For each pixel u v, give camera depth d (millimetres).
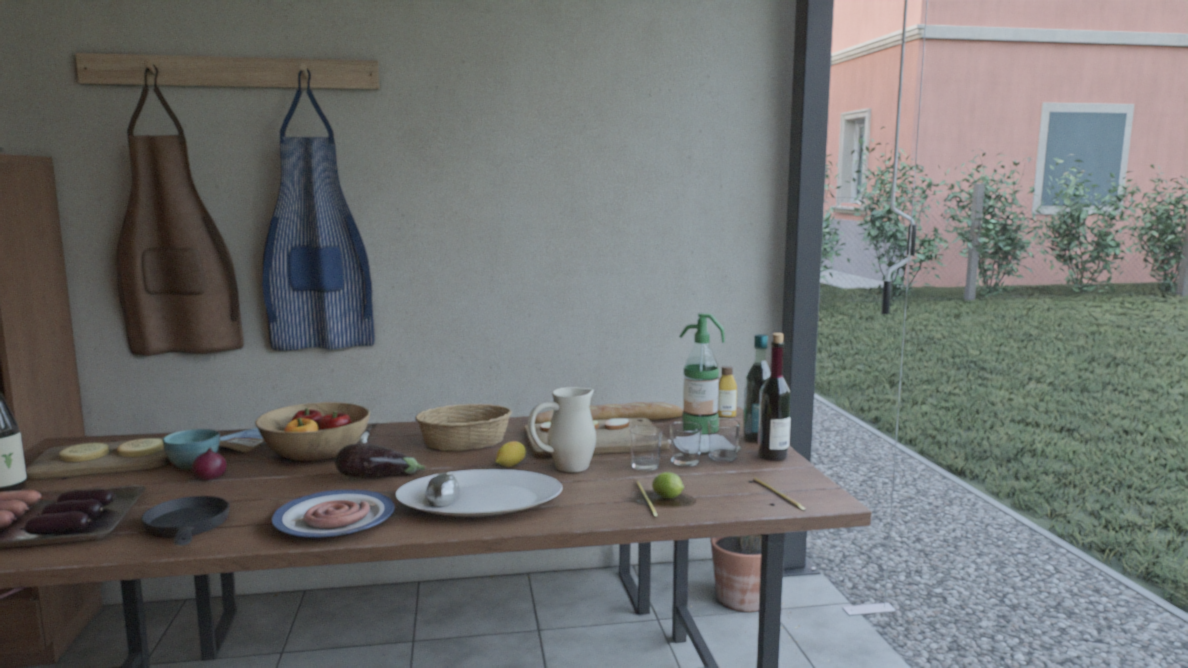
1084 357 6653
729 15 2817
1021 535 3392
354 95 2667
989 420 4898
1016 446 4393
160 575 1527
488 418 2288
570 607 2819
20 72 2500
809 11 2710
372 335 2799
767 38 2853
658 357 2999
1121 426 4812
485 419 2292
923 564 3134
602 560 3109
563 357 2940
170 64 2545
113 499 1756
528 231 2839
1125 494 3805
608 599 2873
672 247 2933
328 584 2950
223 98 2605
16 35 2480
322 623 2716
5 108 2510
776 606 1798
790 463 2048
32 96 2517
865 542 3330
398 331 2828
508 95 2746
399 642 2607
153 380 2725
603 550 3102
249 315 2738
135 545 1584
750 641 2611
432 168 2748
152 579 2844
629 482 1918
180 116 2594
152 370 2719
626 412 2388
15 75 2499
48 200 2521
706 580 3011
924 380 5955
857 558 3186
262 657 2522
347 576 2956
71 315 2648
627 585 2952
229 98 2608
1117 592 2926
